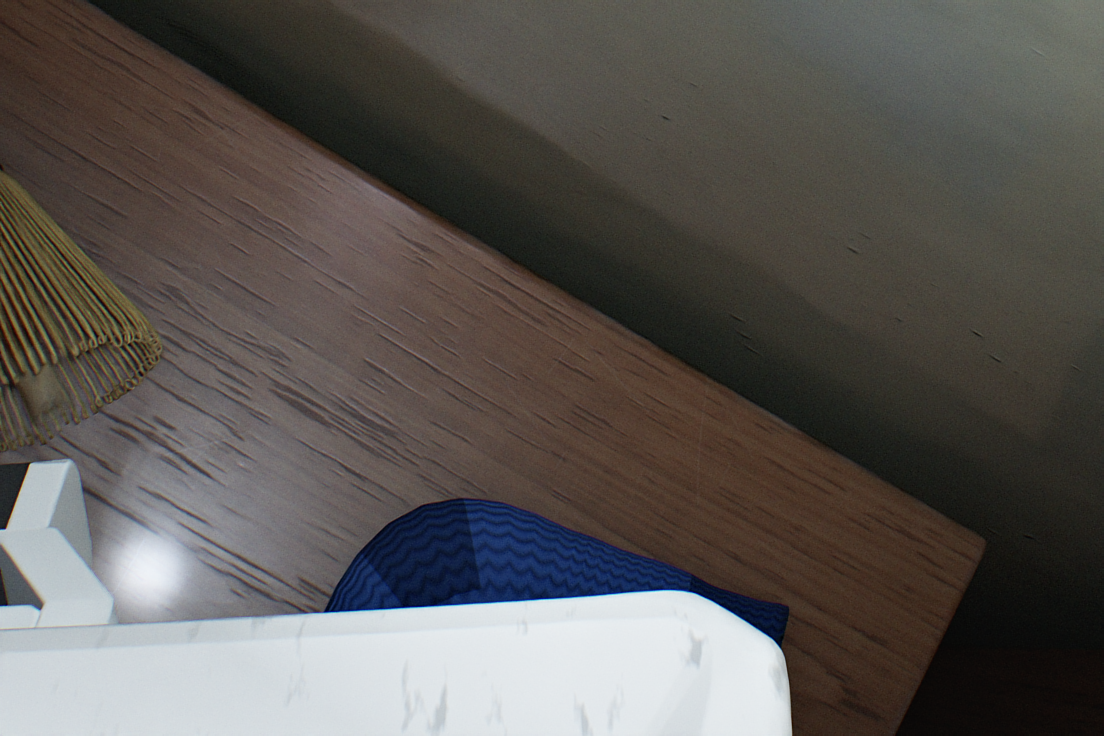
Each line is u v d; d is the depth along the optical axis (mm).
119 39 639
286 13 614
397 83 619
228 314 628
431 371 638
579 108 556
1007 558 761
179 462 615
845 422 703
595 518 640
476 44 553
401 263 644
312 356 631
